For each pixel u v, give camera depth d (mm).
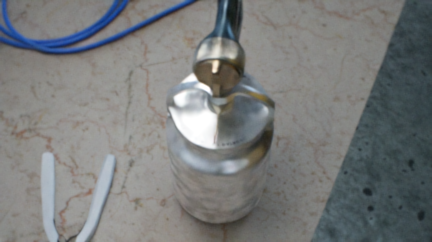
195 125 493
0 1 718
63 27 705
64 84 679
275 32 709
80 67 687
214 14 716
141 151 653
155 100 674
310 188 645
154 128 663
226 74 408
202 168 514
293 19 717
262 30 710
